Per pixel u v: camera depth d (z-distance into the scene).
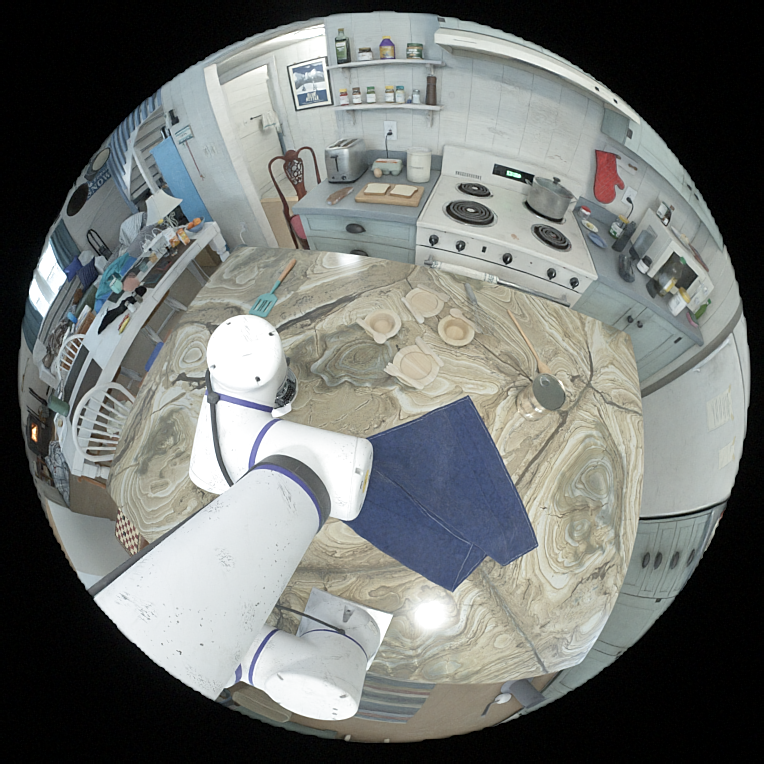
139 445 0.623
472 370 0.694
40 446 0.988
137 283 1.096
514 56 0.225
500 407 0.643
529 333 0.741
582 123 0.506
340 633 0.328
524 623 0.384
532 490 0.543
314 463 0.229
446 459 0.582
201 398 0.692
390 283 0.849
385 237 1.031
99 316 1.058
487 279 0.908
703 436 0.490
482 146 0.881
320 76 1.166
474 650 0.366
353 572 0.485
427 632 0.406
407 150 0.873
